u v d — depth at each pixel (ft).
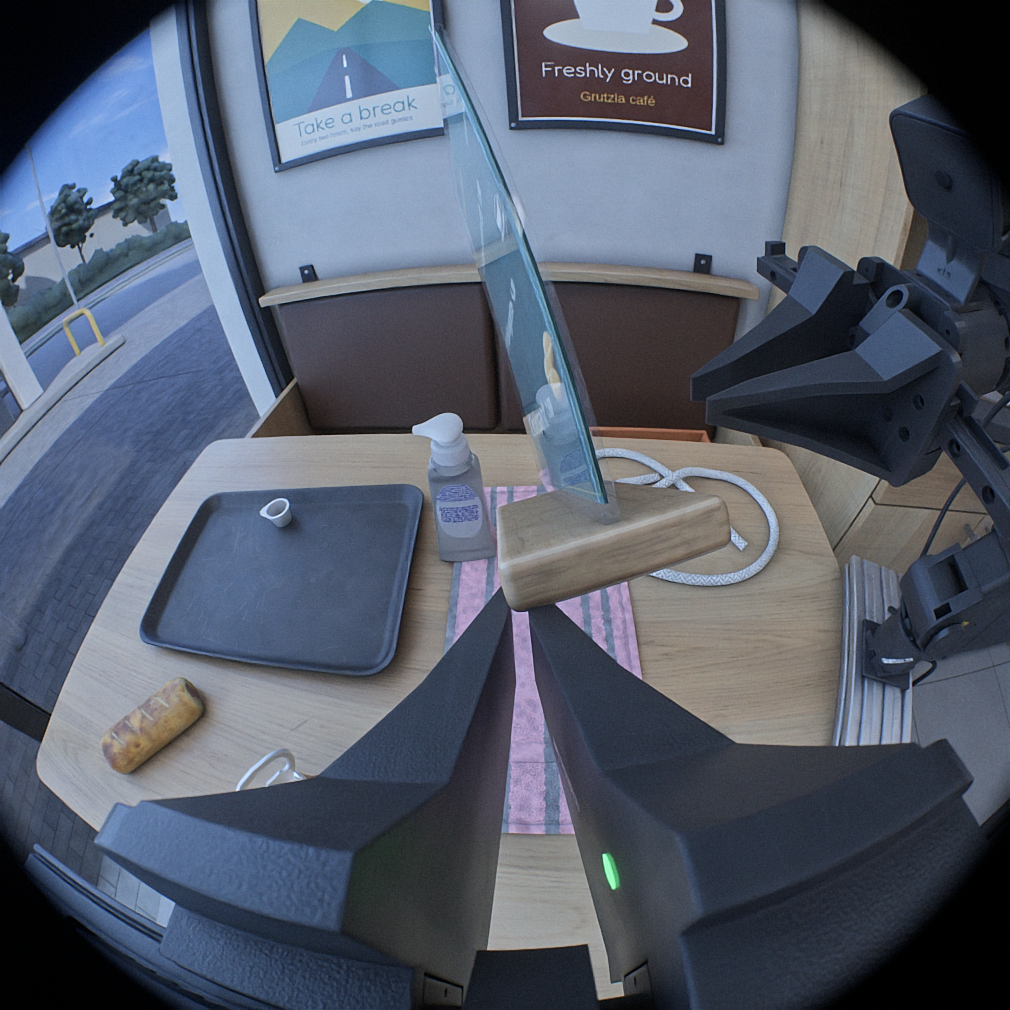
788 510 1.672
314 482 1.988
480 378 3.321
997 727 2.174
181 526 1.843
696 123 1.825
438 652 1.364
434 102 1.954
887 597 1.200
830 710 1.059
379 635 1.401
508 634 0.265
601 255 2.696
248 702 1.233
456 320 3.031
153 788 0.965
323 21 1.419
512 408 3.457
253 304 3.053
